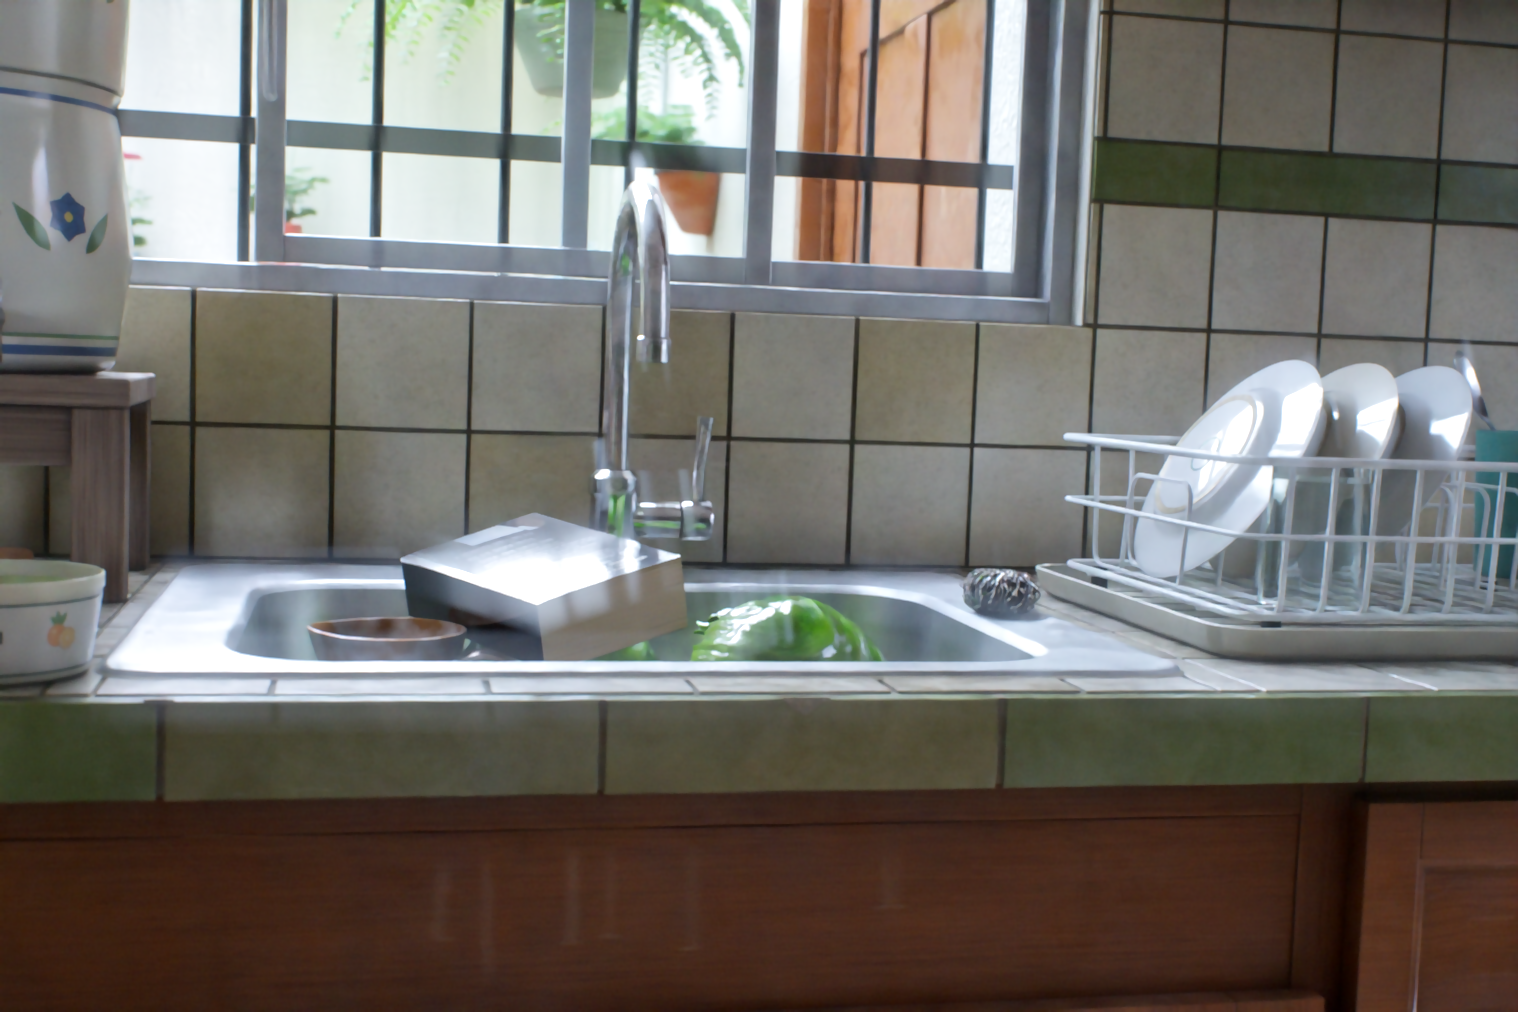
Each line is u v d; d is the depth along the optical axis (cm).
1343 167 164.2
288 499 146.8
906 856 102.7
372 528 148.4
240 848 94.7
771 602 121.6
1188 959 107.1
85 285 121.4
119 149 126.1
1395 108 164.9
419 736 91.7
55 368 121.1
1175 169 160.8
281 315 145.5
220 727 89.6
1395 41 164.4
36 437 119.0
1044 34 163.6
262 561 146.3
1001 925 104.3
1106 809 105.0
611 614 109.7
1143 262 161.0
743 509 155.0
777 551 156.0
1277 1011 106.2
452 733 92.1
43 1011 93.2
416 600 119.0
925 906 103.2
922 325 157.1
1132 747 100.2
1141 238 160.8
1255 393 133.6
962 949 103.9
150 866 93.8
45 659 91.0
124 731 88.6
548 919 98.5
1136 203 160.8
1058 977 105.3
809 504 156.3
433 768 92.0
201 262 147.0
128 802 93.2
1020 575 128.3
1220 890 107.1
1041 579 142.8
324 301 146.1
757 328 154.0
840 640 119.8
